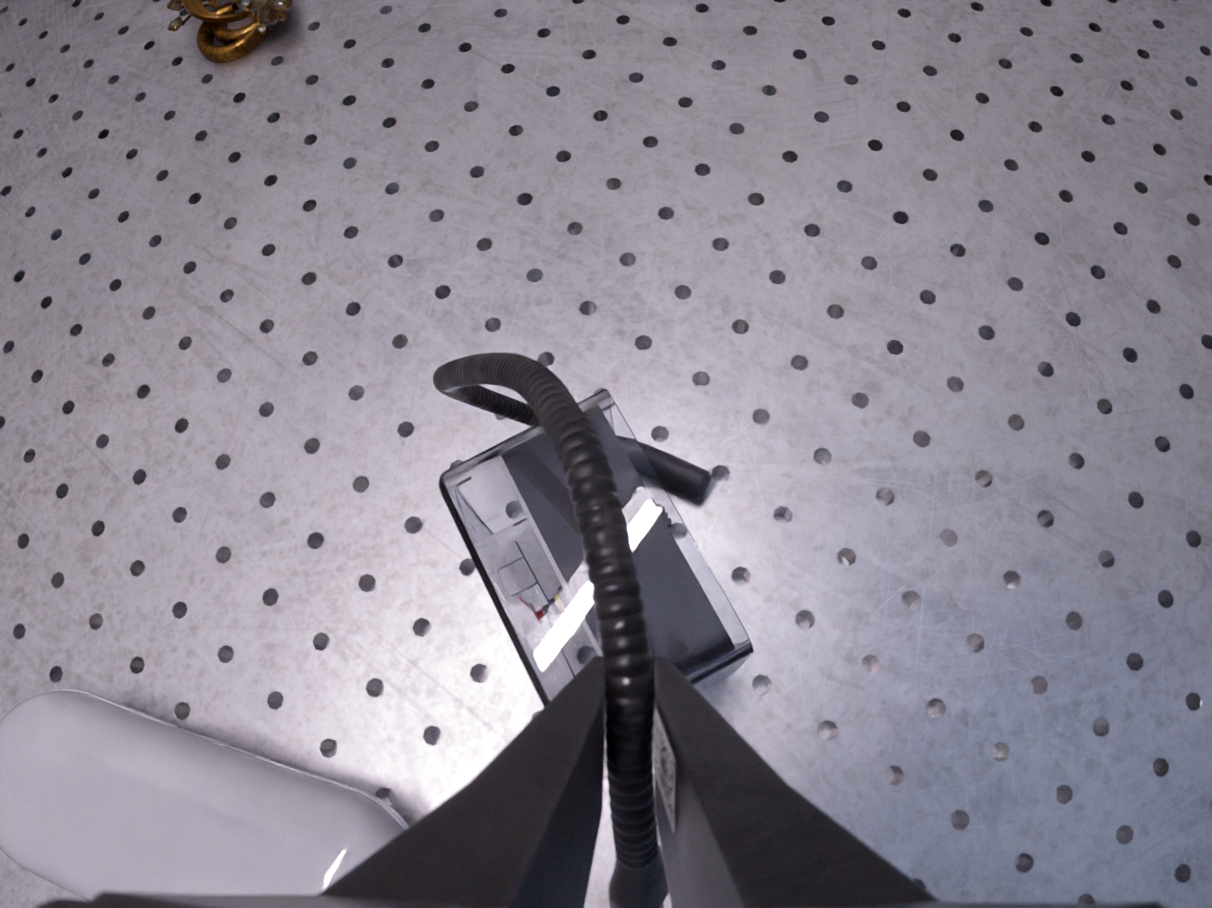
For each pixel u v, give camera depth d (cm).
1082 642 26.2
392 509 29.4
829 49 34.9
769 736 26.1
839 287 31.1
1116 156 32.3
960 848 24.4
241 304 32.7
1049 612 26.6
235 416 31.1
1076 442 28.4
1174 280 30.2
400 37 36.9
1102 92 33.4
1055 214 31.5
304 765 26.7
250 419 31.0
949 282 30.8
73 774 23.1
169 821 22.5
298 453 30.4
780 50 35.1
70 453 31.1
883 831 24.8
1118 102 33.2
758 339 30.6
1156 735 25.0
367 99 35.8
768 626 27.2
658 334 30.9
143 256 34.0
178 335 32.5
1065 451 28.4
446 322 31.7
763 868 7.1
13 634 28.8
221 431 30.9
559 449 12.3
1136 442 28.3
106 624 28.7
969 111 33.4
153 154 35.8
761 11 35.9
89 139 36.6
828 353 30.2
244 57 37.4
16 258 34.6
